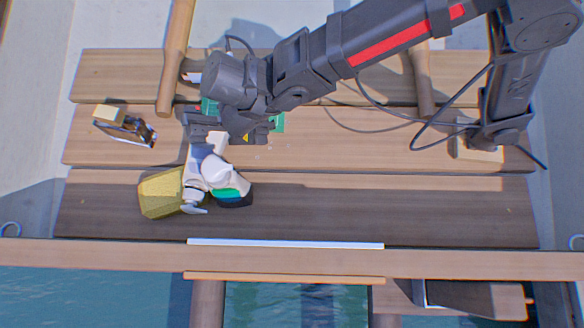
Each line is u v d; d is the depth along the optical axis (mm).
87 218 603
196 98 681
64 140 681
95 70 710
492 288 614
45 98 674
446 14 274
